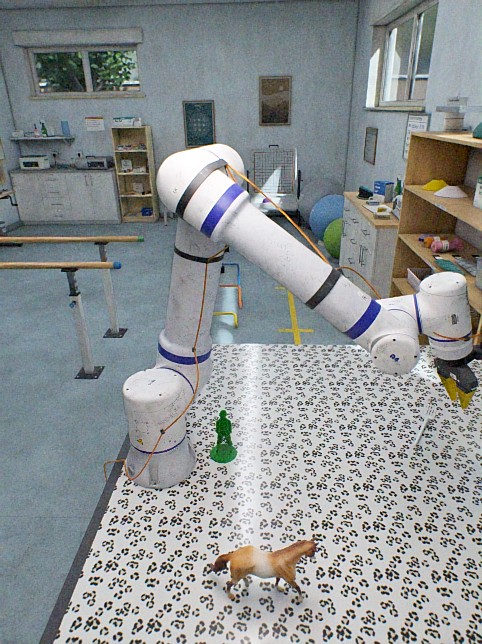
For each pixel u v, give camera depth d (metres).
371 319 0.934
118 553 1.051
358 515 1.136
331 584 0.974
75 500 2.215
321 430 1.436
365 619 0.907
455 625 0.893
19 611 1.728
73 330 3.925
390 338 0.924
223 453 1.344
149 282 4.977
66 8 6.623
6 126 7.119
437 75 3.600
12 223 7.292
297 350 1.909
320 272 0.932
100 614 0.925
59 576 1.855
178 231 1.127
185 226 1.099
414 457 1.319
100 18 6.661
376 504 1.167
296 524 1.115
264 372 1.756
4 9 6.657
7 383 3.178
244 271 5.255
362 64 6.265
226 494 1.206
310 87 6.952
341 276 0.952
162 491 1.219
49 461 2.464
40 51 7.026
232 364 1.814
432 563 1.014
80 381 3.185
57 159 7.558
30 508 2.175
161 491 1.219
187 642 0.873
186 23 6.648
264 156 7.415
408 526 1.104
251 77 6.923
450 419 1.475
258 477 1.259
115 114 7.222
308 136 7.258
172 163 0.908
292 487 1.224
